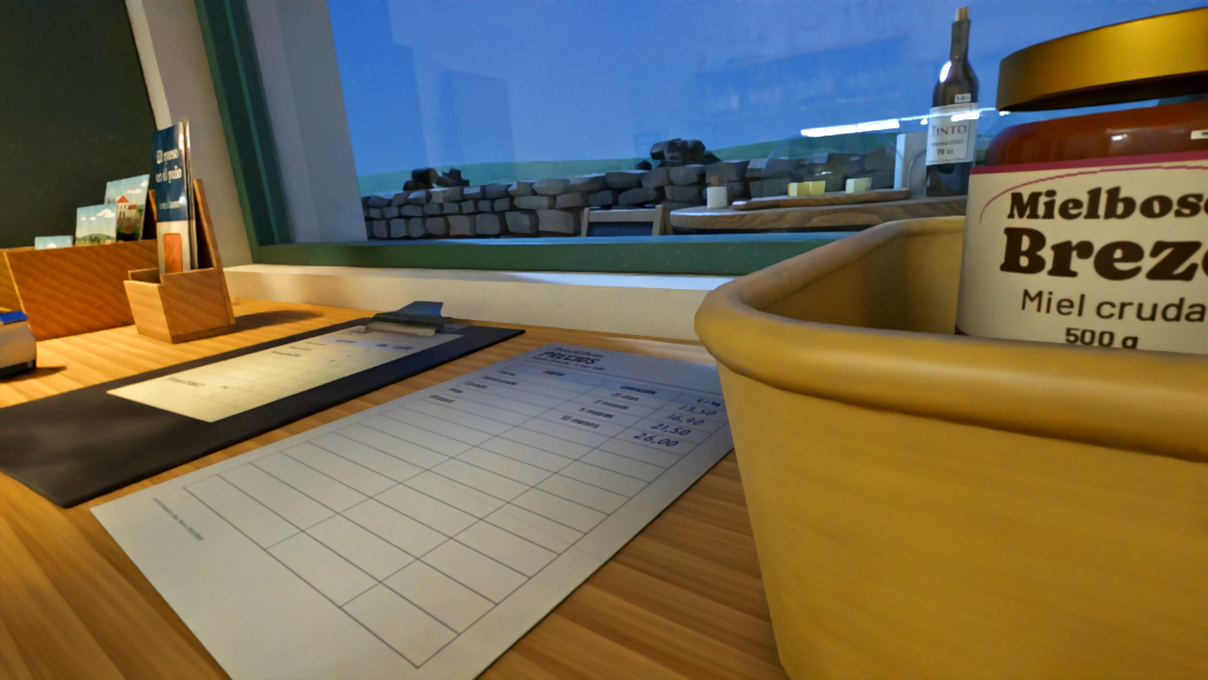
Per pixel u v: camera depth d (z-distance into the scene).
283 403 0.356
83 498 0.251
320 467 0.267
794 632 0.117
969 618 0.087
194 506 0.239
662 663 0.144
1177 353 0.065
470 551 0.194
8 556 0.214
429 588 0.177
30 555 0.213
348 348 0.484
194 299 0.577
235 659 0.154
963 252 0.200
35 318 0.625
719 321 0.103
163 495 0.250
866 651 0.102
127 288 0.619
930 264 0.277
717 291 0.124
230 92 0.902
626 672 0.142
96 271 0.665
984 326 0.185
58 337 0.642
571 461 0.255
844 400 0.084
